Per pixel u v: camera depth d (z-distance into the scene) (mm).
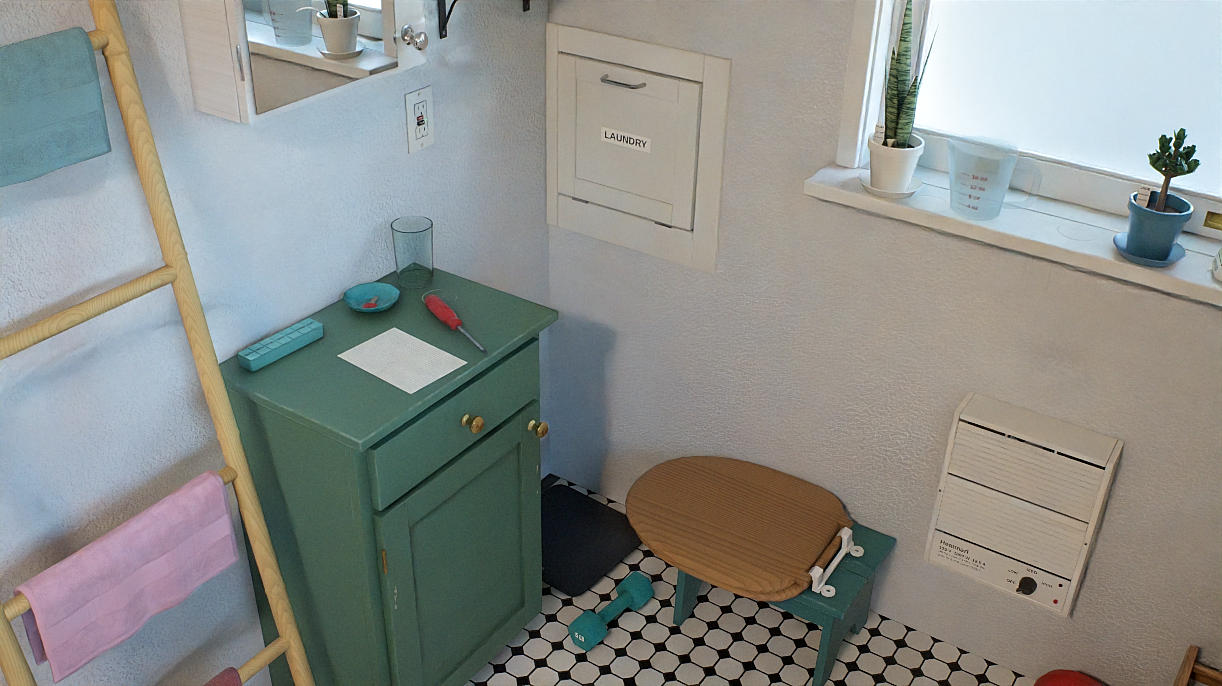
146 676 1938
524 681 2322
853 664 2388
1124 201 1929
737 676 2351
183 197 1710
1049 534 2096
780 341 2361
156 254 1699
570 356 2714
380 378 1840
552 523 2720
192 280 1625
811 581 2227
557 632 2444
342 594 1932
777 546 2270
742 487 2434
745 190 2255
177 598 1691
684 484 2444
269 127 1810
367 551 1840
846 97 2037
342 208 2006
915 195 1992
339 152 1958
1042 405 2094
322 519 1866
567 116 2397
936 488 2299
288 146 1856
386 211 2106
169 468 1846
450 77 2143
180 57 1630
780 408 2433
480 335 1968
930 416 2237
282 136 1839
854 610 2358
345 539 1853
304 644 2083
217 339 1852
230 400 1871
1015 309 2046
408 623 1970
